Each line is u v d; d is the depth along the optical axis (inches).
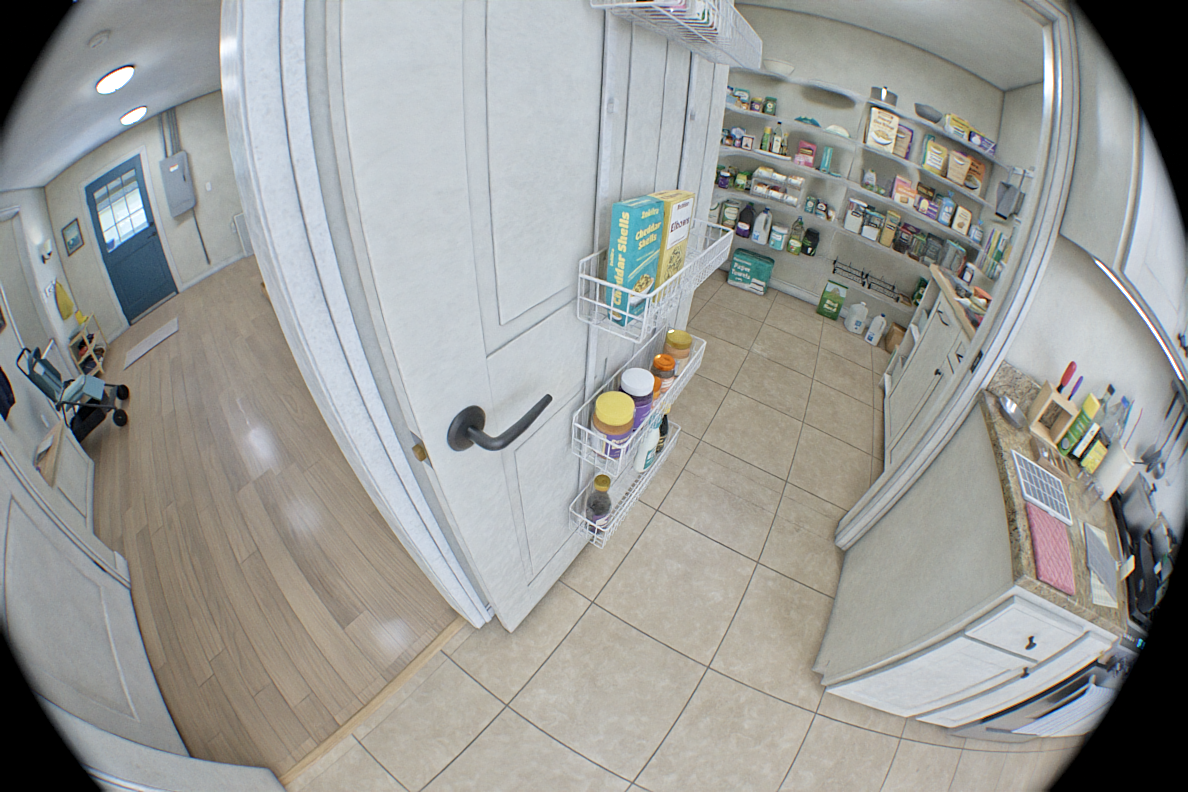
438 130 10.70
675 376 38.07
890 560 33.69
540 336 21.37
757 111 86.40
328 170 11.26
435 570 28.24
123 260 86.79
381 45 7.39
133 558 33.82
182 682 22.53
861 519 45.09
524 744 30.59
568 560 47.79
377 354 17.14
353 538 49.92
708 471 63.04
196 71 55.96
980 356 25.96
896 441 56.19
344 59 6.84
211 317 102.09
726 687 35.66
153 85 41.90
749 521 55.14
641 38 16.28
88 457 42.90
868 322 104.96
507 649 40.17
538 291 19.58
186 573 37.04
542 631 42.38
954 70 43.87
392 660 36.90
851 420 72.74
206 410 66.83
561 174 16.97
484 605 40.92
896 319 97.97
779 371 85.43
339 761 24.08
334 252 12.63
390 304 12.43
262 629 35.19
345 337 14.61
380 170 9.79
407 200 11.14
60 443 29.97
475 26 9.44
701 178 32.75
